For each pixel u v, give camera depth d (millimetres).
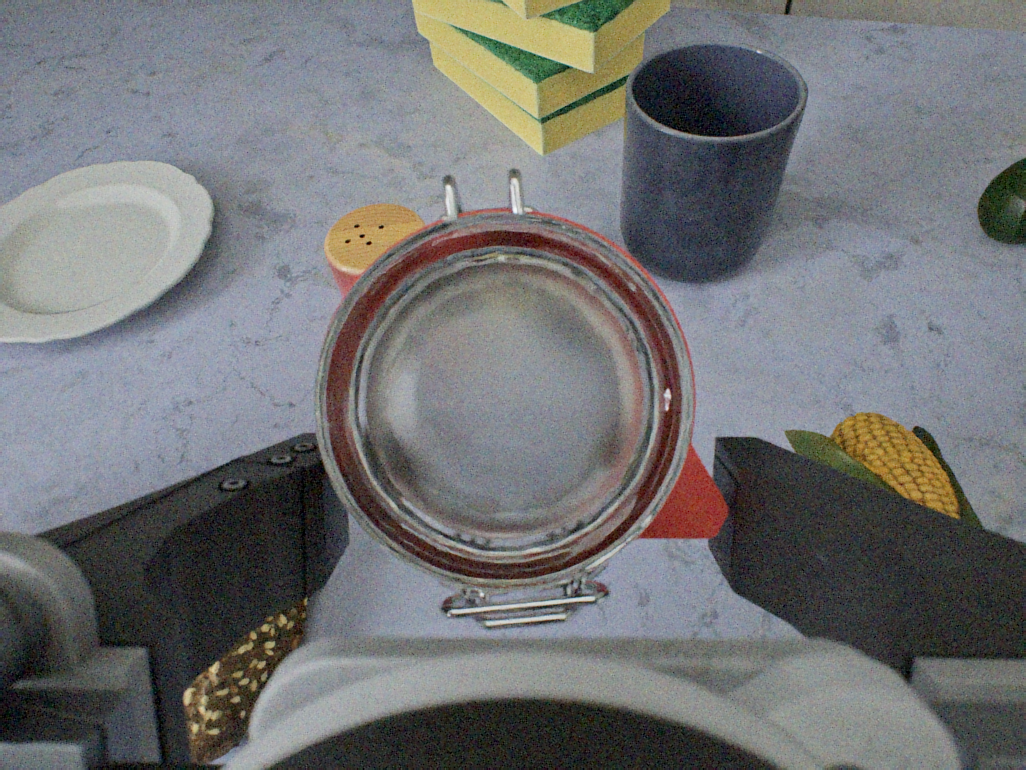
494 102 500
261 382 382
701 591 299
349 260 314
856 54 525
